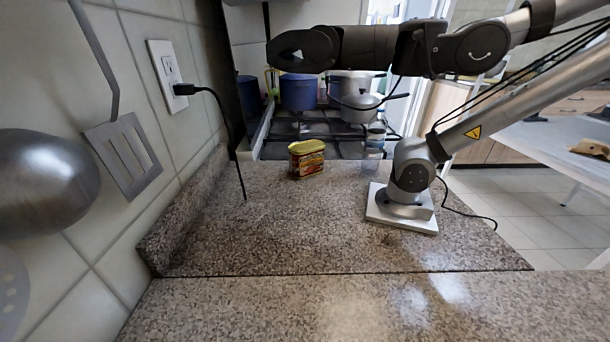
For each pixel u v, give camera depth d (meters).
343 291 0.313
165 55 0.362
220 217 0.447
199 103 0.498
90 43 0.193
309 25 1.468
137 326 0.274
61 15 0.208
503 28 0.259
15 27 0.174
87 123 0.232
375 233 0.409
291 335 0.265
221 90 0.644
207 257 0.363
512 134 1.177
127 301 0.284
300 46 0.339
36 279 0.186
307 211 0.464
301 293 0.310
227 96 0.699
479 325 0.275
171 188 0.385
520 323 0.277
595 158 0.921
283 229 0.418
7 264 0.141
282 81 1.064
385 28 0.309
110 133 0.232
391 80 3.227
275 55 0.365
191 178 0.447
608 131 1.212
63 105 0.209
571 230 1.627
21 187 0.140
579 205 1.882
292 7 1.413
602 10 2.056
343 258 0.361
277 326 0.274
